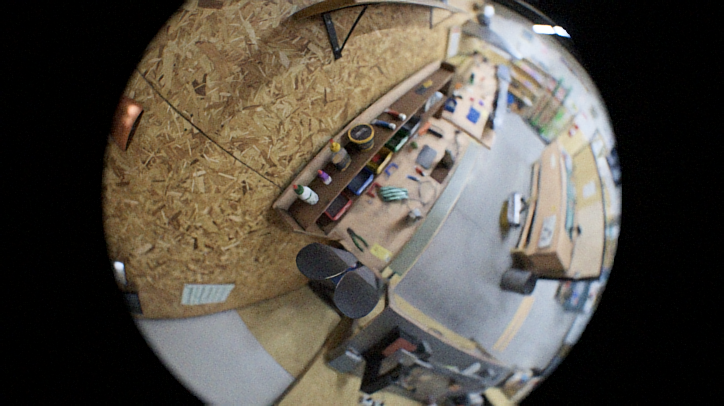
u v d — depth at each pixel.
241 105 0.220
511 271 1.163
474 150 0.999
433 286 1.477
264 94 0.248
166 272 0.136
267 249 0.610
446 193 0.933
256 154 0.333
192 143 0.162
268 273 0.735
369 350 0.644
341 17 0.204
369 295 0.342
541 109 1.366
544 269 0.715
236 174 0.309
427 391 0.377
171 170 0.134
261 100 0.252
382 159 0.760
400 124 0.573
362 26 0.262
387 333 0.702
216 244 0.335
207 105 0.151
